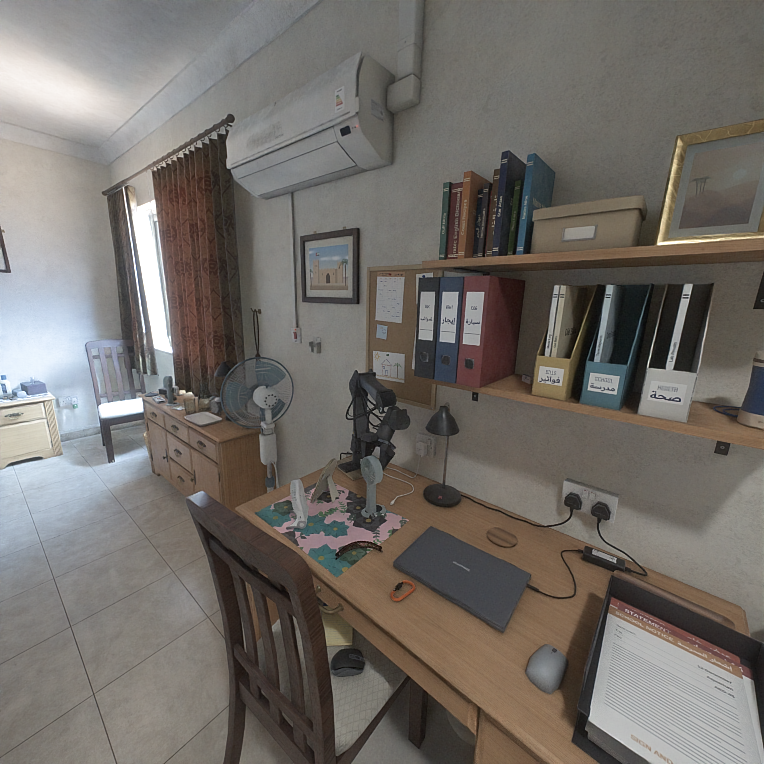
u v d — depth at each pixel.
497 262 0.967
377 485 1.485
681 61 0.874
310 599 0.687
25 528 2.346
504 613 0.875
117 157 3.374
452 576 0.984
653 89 0.911
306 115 1.411
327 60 1.572
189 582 1.920
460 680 0.744
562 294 0.909
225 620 1.004
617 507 1.111
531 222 0.986
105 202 3.621
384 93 1.342
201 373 2.660
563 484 1.204
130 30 1.909
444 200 1.125
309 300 1.886
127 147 3.168
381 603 0.918
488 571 1.006
